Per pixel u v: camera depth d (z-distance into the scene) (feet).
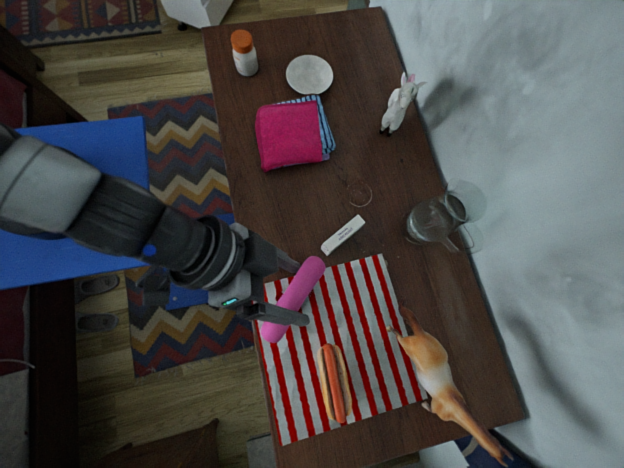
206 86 5.232
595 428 1.279
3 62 3.362
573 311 1.257
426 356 1.280
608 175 1.022
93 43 5.282
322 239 1.802
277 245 1.774
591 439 1.310
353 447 1.544
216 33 2.115
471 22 1.479
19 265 1.591
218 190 4.765
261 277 0.890
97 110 4.976
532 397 1.607
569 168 1.146
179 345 4.170
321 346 1.648
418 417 1.599
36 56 4.958
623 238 1.018
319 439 1.542
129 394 4.001
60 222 0.501
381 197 1.896
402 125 2.037
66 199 0.494
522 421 1.730
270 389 1.580
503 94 1.376
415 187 1.930
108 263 1.623
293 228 1.807
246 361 4.194
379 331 1.690
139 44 5.344
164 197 4.675
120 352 4.115
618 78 0.941
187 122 5.016
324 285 1.733
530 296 1.467
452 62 1.673
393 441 1.563
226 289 0.779
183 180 4.763
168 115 5.028
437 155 2.005
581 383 1.296
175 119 5.014
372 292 1.739
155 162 4.807
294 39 2.150
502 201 1.515
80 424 3.883
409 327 1.710
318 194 1.872
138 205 0.567
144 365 4.081
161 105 5.066
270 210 1.824
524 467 1.645
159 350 4.139
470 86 1.572
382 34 2.215
